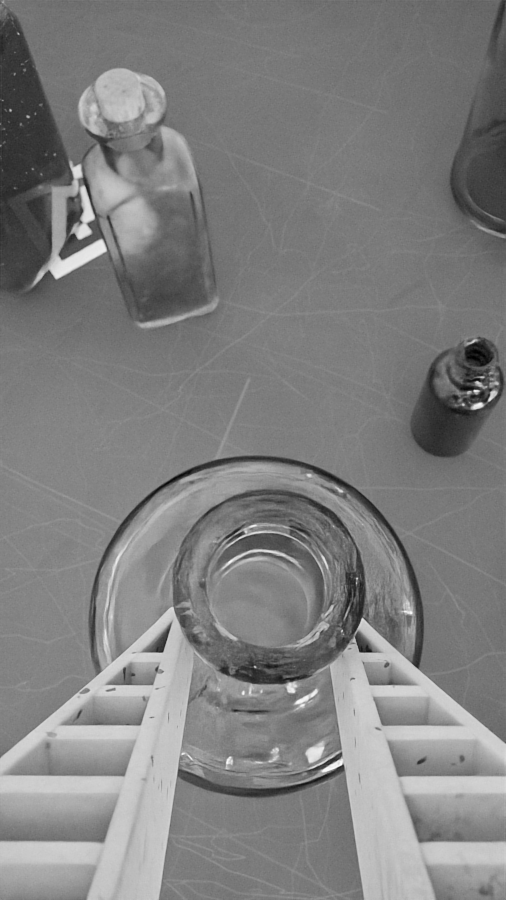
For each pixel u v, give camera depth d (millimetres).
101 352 407
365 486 374
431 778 87
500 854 75
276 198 440
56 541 370
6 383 402
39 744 95
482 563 359
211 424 389
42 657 350
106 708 108
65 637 353
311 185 442
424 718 109
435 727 99
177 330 410
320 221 433
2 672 348
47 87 477
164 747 102
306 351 403
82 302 419
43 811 86
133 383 399
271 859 317
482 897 74
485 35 481
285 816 322
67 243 433
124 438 388
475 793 85
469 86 466
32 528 372
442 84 467
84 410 395
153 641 128
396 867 74
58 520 374
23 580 363
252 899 312
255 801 325
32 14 501
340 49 480
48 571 364
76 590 361
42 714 341
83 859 74
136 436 388
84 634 353
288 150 452
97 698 108
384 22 488
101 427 391
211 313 413
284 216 435
